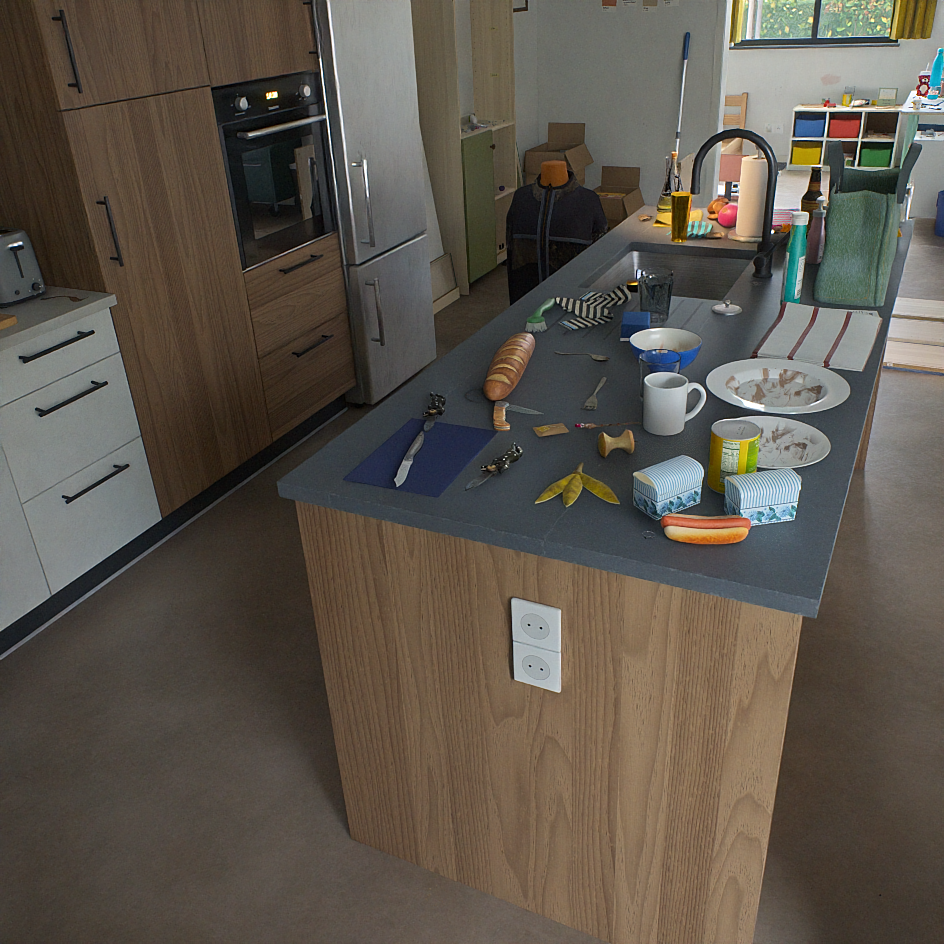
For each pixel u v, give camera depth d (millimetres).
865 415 1694
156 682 2497
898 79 7837
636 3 6001
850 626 2559
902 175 2156
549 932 1787
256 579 2911
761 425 1654
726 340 2067
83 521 2719
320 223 3524
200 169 2905
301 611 2749
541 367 1980
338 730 1845
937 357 4169
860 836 1946
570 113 6519
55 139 2470
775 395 1777
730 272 2767
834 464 1535
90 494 2726
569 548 1359
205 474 3172
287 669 2518
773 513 1374
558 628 1442
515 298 4400
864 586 2719
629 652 1411
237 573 2946
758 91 8363
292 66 3221
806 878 1864
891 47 7756
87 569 2765
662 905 1642
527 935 1784
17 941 1828
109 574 2942
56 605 2769
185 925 1840
